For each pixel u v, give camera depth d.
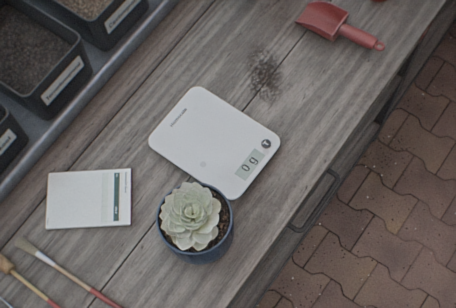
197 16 1.077
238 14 1.078
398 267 1.870
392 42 1.060
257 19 1.075
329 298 1.840
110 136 1.003
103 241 0.947
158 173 0.982
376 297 1.841
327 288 1.850
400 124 2.023
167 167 0.986
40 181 0.978
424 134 2.011
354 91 1.029
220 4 1.085
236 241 0.947
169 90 1.030
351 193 1.946
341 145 0.998
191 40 1.061
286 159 0.990
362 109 1.019
